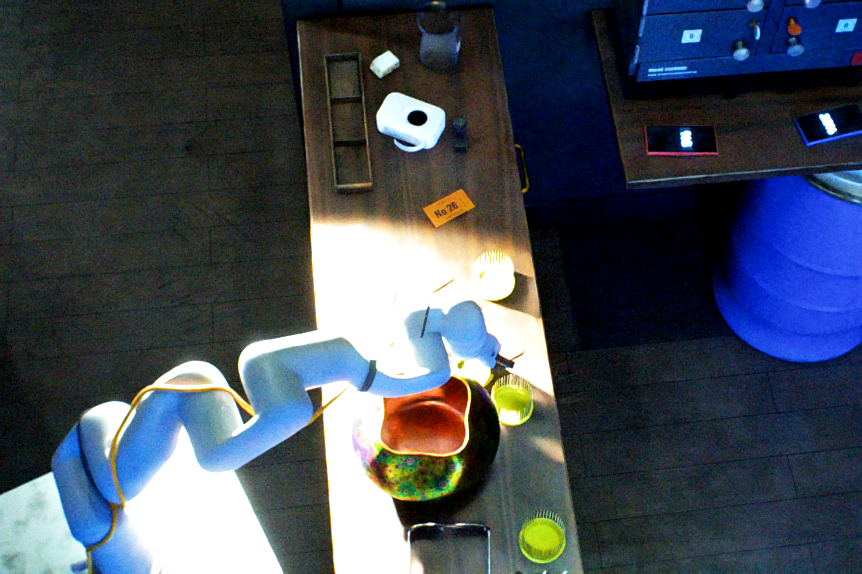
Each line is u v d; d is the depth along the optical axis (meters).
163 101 3.921
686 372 3.608
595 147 3.508
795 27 2.732
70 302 3.588
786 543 3.394
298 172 3.833
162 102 3.919
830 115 2.928
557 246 3.772
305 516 3.346
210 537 2.511
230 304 3.616
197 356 3.536
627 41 2.831
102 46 4.002
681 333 3.664
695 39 2.756
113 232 3.699
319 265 2.631
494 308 2.611
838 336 3.600
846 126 2.917
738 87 2.963
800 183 3.068
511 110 3.323
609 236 3.799
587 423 3.517
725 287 3.678
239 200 3.776
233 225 3.734
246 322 3.594
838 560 3.382
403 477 2.317
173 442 2.121
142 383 3.489
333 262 2.637
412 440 2.454
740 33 2.761
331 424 2.472
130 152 3.829
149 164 3.813
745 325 3.640
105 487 2.154
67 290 3.604
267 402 2.044
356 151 2.761
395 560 2.357
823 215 3.085
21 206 3.720
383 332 2.570
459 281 2.635
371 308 2.591
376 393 2.178
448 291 2.622
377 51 2.894
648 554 3.357
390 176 2.742
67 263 3.644
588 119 3.400
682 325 3.676
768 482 3.471
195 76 3.972
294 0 2.885
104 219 3.717
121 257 3.664
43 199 3.735
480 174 2.759
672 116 2.912
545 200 3.689
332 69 2.858
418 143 2.771
